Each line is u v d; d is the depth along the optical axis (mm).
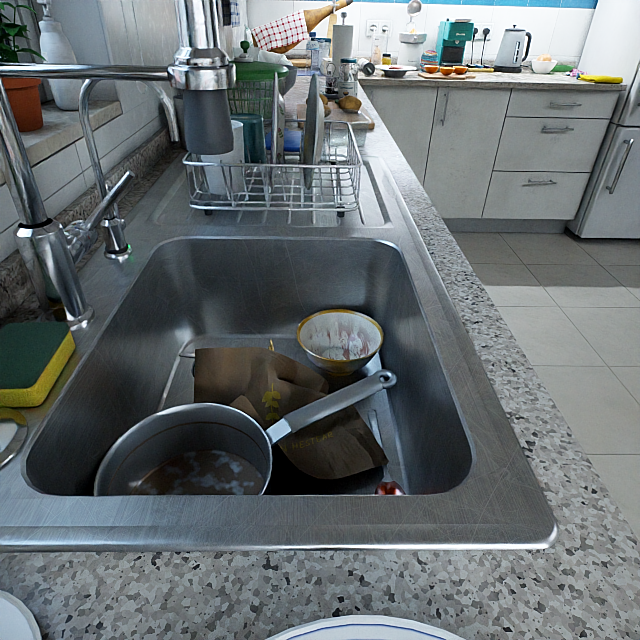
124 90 924
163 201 868
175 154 1135
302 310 815
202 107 397
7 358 431
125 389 579
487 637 280
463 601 297
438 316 564
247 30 2085
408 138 2597
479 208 2842
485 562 318
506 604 296
